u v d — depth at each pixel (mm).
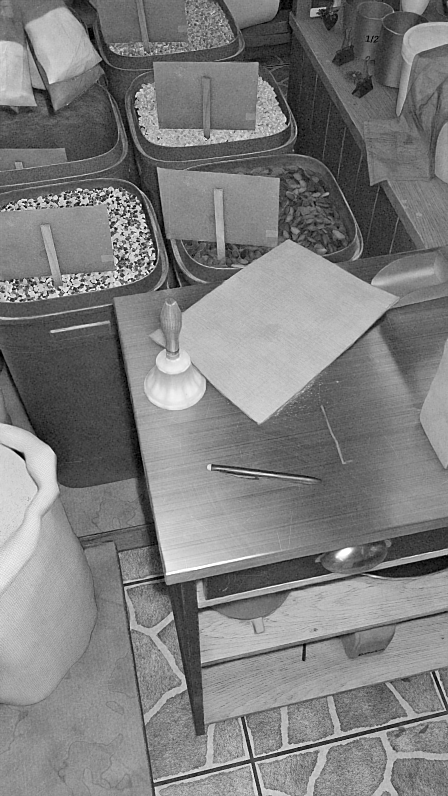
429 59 1469
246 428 928
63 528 1248
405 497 869
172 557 823
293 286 1073
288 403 952
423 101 1493
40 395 1482
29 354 1372
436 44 1512
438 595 1332
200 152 1546
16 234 1192
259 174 1504
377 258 1116
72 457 1690
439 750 1576
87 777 1432
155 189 1617
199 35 1824
